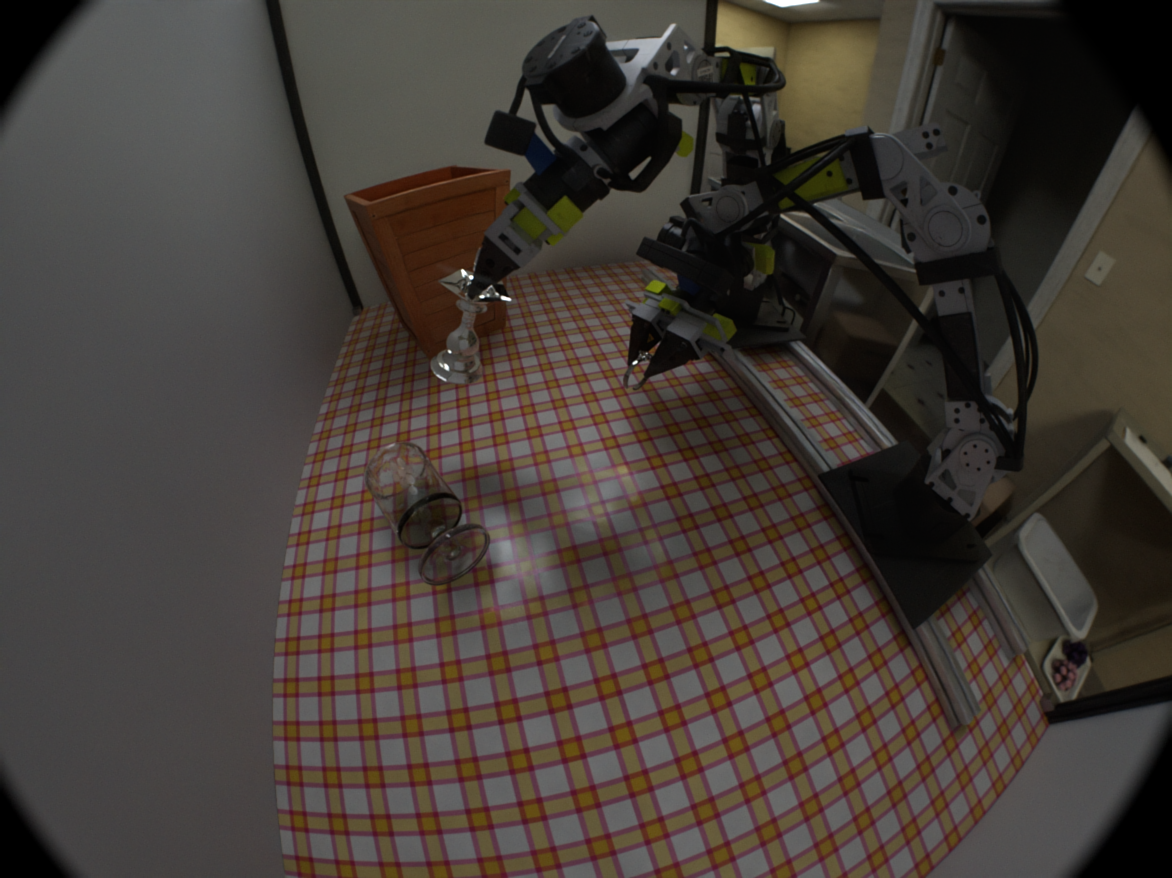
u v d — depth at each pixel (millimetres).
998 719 202
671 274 889
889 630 312
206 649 217
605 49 162
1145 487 388
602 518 434
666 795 239
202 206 264
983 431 237
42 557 89
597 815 231
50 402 107
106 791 69
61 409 116
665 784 246
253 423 381
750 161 422
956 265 198
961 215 171
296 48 351
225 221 314
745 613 350
